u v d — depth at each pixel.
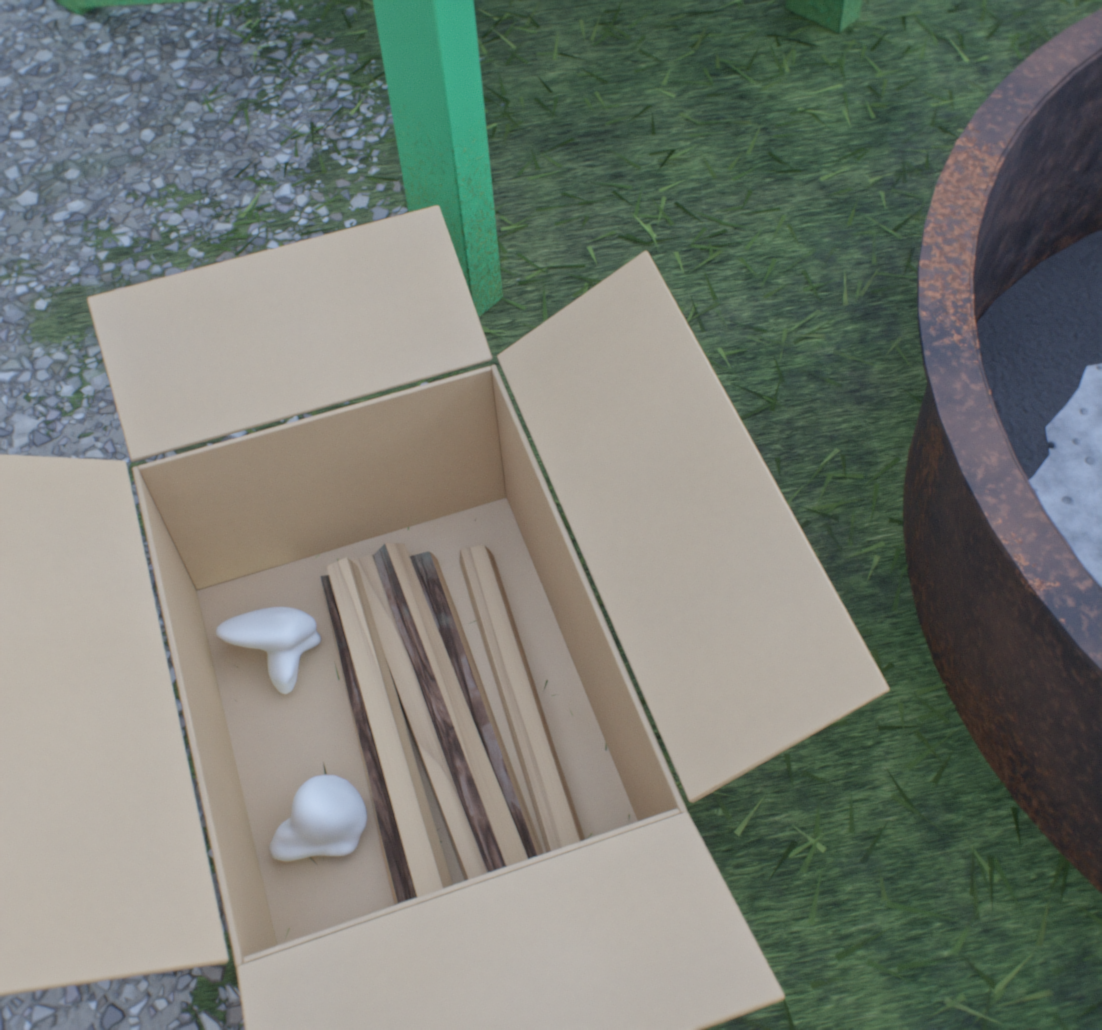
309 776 0.966
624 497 0.865
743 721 0.768
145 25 1.489
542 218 1.288
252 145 1.367
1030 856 0.915
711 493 0.834
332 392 0.955
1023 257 1.171
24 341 1.225
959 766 0.954
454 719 0.952
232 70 1.437
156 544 0.907
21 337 1.228
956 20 1.434
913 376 1.158
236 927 0.751
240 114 1.395
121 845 0.743
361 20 1.478
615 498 0.868
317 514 1.035
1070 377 1.125
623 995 0.681
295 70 1.433
